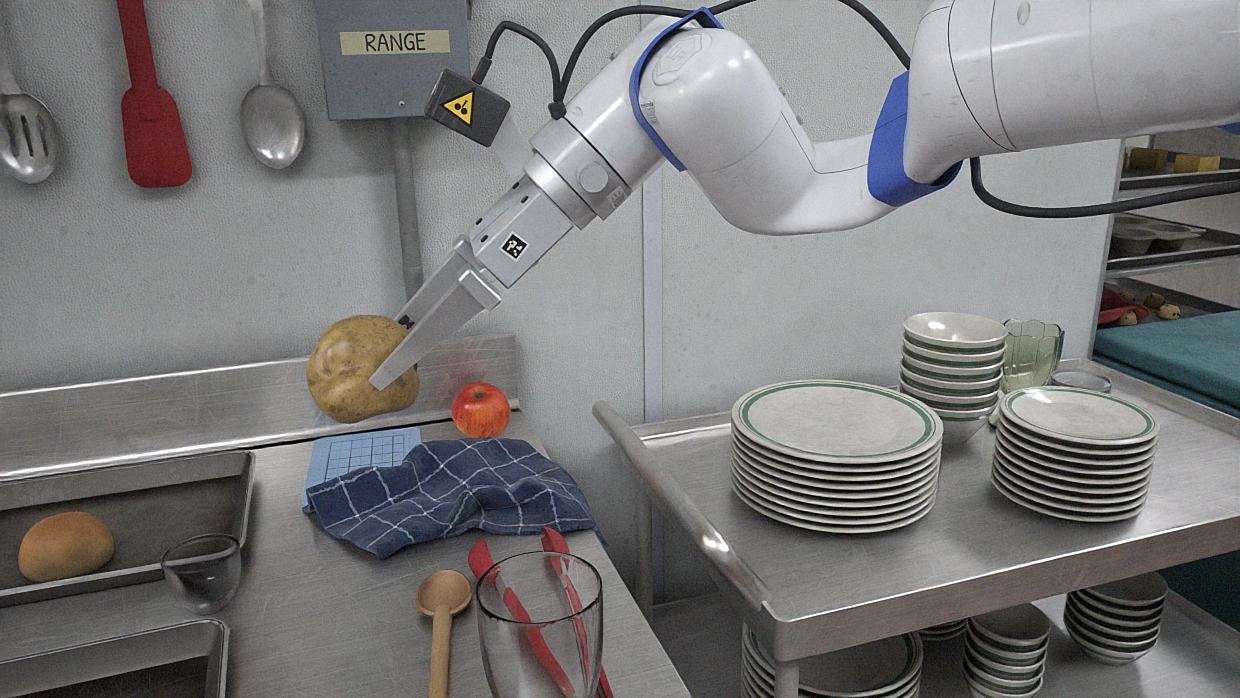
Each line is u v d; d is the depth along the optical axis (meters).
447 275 0.659
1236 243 2.010
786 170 0.546
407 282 1.137
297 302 1.139
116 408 1.069
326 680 0.701
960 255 1.442
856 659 1.156
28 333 1.053
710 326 1.337
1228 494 1.112
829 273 1.374
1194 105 0.375
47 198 1.017
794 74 1.257
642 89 0.539
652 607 1.405
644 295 1.285
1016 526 1.051
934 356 1.207
